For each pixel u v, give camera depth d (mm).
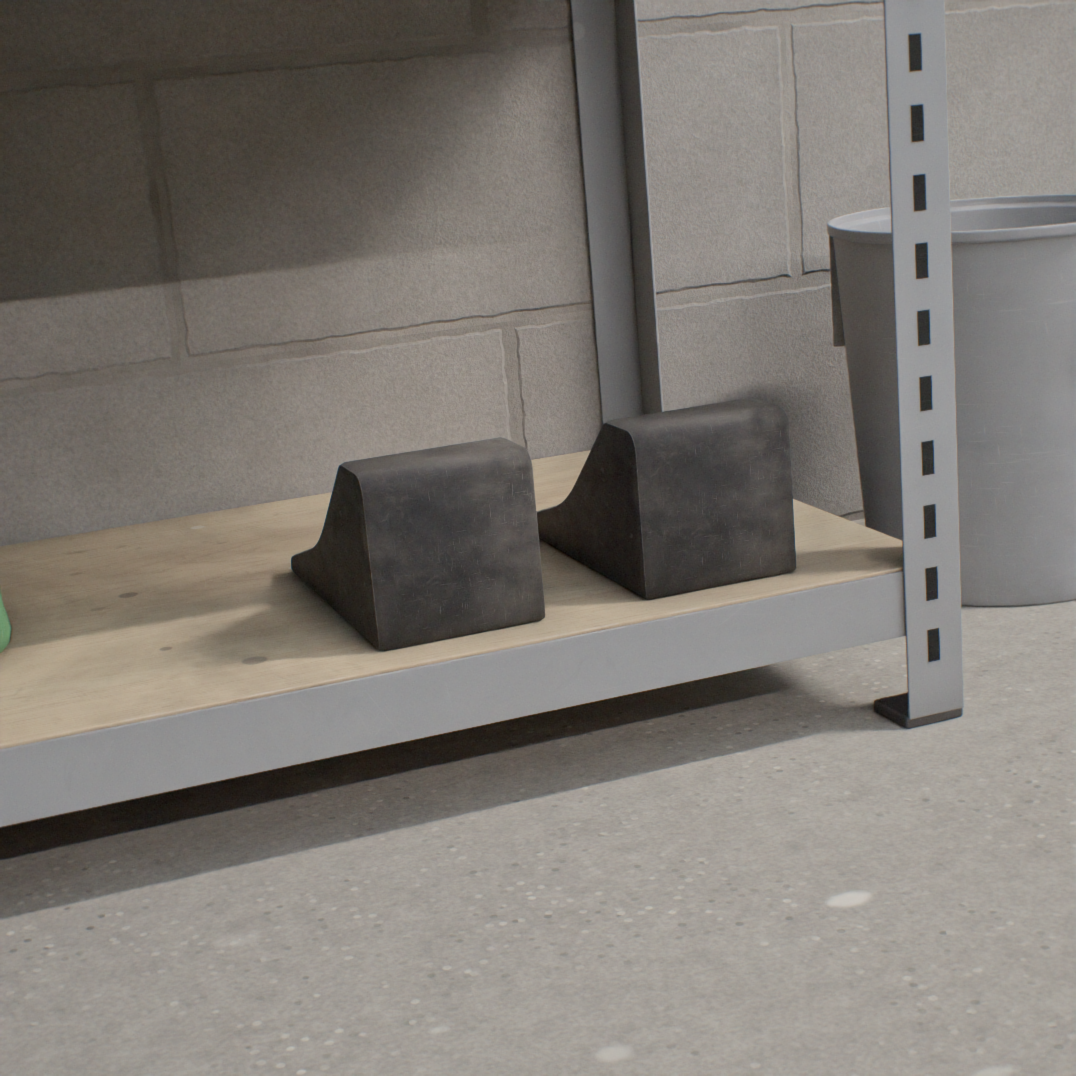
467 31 1396
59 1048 833
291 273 1386
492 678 1017
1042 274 1258
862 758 1084
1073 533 1321
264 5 1339
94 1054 825
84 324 1340
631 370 1498
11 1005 876
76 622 1134
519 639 1027
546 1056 791
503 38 1407
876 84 1528
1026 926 868
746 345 1535
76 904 979
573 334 1478
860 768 1069
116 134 1321
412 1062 796
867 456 1382
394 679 997
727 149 1492
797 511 1249
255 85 1348
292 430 1412
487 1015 829
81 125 1311
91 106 1311
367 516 1004
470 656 1011
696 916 906
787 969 847
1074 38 1586
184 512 1395
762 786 1056
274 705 975
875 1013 803
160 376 1367
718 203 1499
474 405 1460
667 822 1018
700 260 1504
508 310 1454
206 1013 853
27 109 1296
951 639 1118
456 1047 805
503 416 1471
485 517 1028
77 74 1303
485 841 1014
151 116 1327
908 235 1050
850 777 1058
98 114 1314
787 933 881
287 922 937
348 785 1110
